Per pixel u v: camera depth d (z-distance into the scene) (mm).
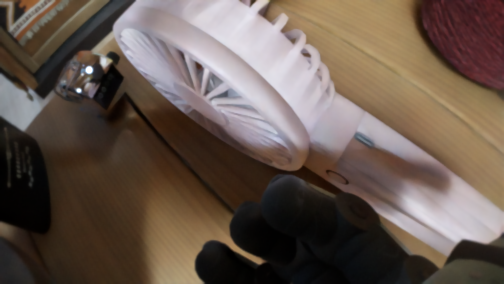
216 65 88
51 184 197
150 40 105
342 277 75
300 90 101
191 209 174
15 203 151
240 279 81
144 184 185
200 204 174
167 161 190
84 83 176
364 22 216
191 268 158
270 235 79
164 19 91
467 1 133
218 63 88
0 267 87
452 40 160
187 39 88
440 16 162
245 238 79
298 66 99
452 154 161
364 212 71
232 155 185
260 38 93
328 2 230
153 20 92
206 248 86
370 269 60
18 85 1135
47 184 195
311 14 227
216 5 92
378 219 72
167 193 180
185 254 162
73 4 1180
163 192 181
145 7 97
